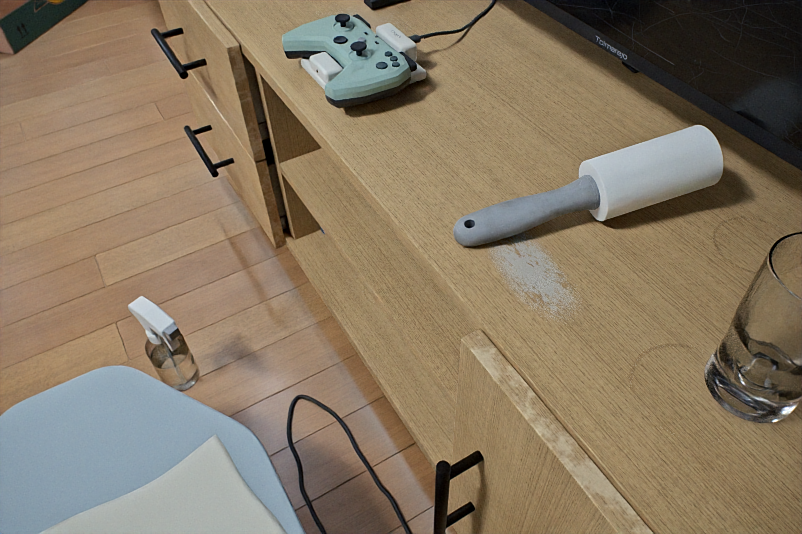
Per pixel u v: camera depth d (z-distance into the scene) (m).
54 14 1.760
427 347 0.674
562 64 0.704
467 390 0.492
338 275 0.956
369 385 0.961
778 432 0.400
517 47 0.731
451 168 0.585
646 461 0.389
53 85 1.558
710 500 0.372
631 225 0.529
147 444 0.687
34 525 0.630
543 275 0.493
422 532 0.812
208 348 1.014
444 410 0.798
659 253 0.507
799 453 0.390
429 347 0.674
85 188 1.289
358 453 0.881
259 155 0.880
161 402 0.722
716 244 0.512
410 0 0.818
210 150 1.367
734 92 0.496
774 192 0.553
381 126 0.632
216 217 1.222
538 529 0.477
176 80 1.562
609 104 0.649
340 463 0.878
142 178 1.307
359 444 0.896
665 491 0.376
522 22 0.771
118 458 0.677
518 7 0.798
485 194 0.559
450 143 0.610
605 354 0.443
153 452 0.681
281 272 1.122
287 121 0.854
